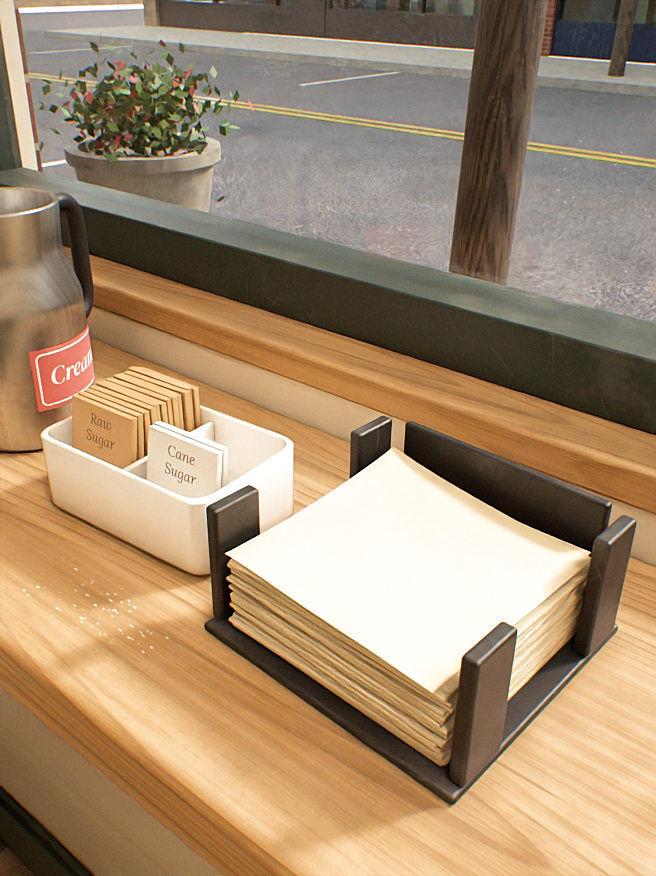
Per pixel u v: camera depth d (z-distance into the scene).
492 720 0.337
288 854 0.319
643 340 0.511
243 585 0.399
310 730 0.370
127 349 0.733
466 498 0.438
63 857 1.328
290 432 0.605
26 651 0.411
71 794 1.229
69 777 1.209
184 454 0.459
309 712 0.379
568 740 0.367
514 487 0.433
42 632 0.422
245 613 0.407
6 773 1.390
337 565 0.392
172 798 0.354
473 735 0.327
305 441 0.594
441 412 0.536
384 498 0.438
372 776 0.350
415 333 0.586
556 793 0.344
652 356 0.490
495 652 0.315
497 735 0.347
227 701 0.384
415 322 0.583
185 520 0.441
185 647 0.414
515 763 0.356
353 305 0.613
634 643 0.420
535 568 0.392
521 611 0.366
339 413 0.597
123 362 0.707
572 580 0.391
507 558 0.398
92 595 0.447
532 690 0.385
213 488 0.452
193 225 0.722
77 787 1.203
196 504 0.435
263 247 0.668
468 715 0.320
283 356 0.609
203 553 0.450
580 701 0.387
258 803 0.338
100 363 0.705
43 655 0.408
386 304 0.593
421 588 0.379
